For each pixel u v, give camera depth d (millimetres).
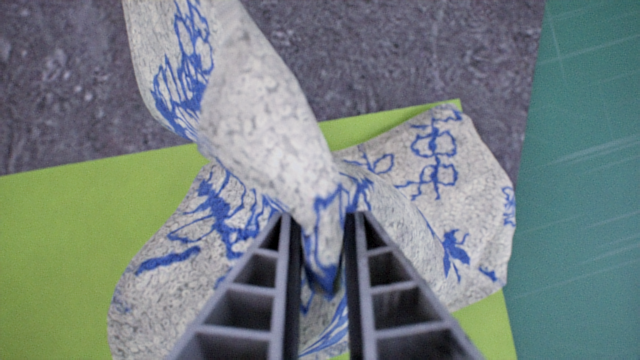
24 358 241
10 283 246
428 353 87
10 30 265
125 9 166
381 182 143
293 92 93
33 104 260
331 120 260
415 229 154
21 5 267
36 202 252
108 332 124
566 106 266
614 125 265
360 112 261
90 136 258
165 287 121
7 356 241
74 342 242
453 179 238
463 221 225
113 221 251
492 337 245
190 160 256
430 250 168
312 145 93
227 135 93
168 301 119
